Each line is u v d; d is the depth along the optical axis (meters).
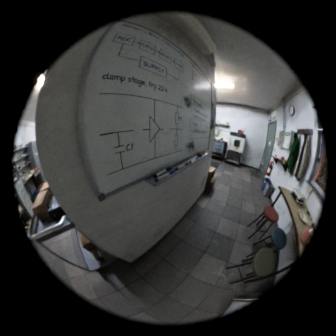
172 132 0.483
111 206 0.322
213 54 0.484
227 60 0.554
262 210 1.050
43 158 0.075
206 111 0.778
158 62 0.232
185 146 0.635
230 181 2.111
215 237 0.866
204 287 0.283
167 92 0.356
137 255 0.580
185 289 0.297
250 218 0.994
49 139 0.083
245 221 0.974
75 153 0.173
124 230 0.406
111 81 0.162
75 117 0.137
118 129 0.261
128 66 0.166
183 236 0.937
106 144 0.245
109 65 0.117
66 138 0.135
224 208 1.321
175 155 0.570
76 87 0.089
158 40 0.131
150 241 0.682
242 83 1.068
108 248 0.320
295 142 0.432
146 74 0.235
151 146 0.402
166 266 0.571
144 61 0.190
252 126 2.471
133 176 0.371
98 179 0.251
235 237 0.785
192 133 0.663
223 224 1.032
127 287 0.253
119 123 0.256
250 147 2.828
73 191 0.182
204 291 0.234
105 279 0.245
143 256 0.661
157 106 0.349
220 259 0.568
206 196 1.644
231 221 1.049
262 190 1.591
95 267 0.285
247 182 2.017
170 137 0.483
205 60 0.505
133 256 0.535
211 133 1.098
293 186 0.488
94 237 0.252
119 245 0.389
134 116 0.289
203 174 1.291
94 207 0.256
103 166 0.257
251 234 0.728
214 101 0.952
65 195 0.155
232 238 0.786
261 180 2.053
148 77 0.249
